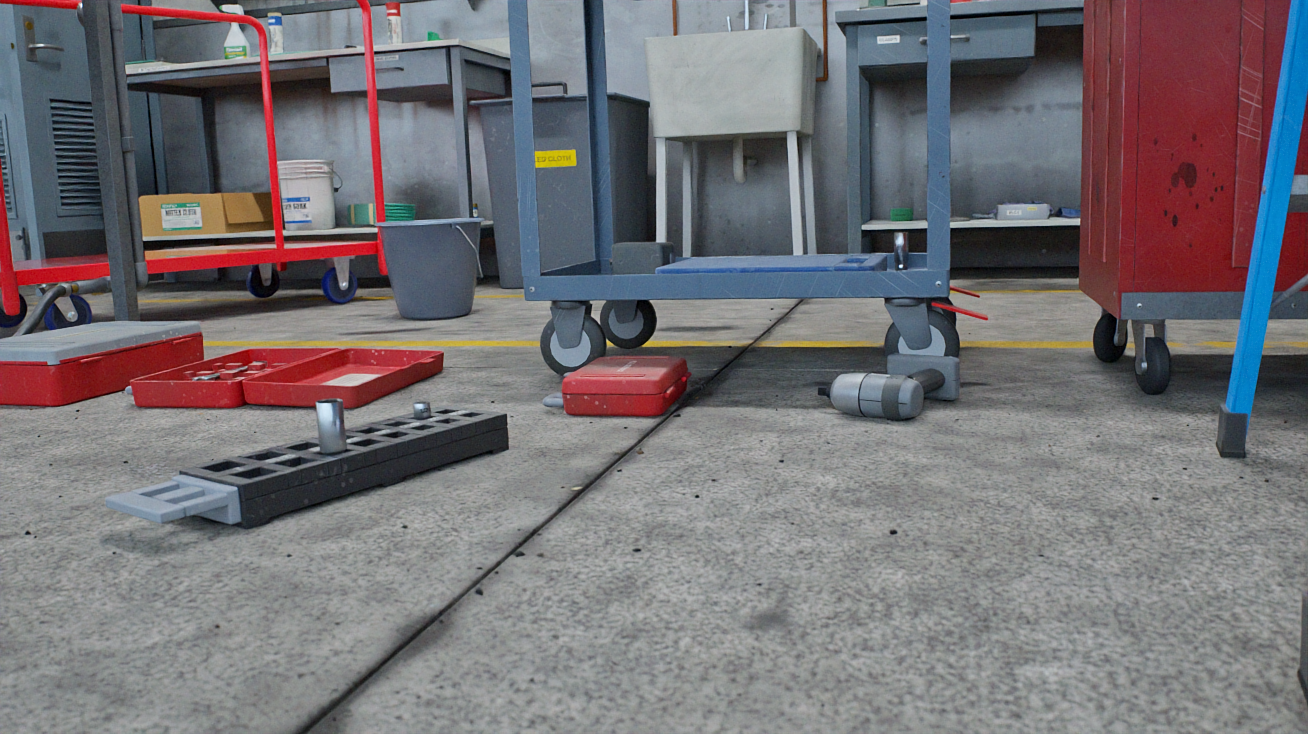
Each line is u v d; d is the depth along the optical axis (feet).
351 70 12.911
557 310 6.331
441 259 9.677
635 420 5.194
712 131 12.126
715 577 3.053
